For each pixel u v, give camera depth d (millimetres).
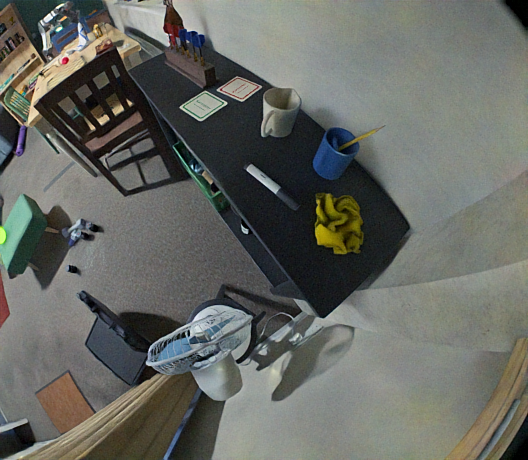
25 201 967
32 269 1172
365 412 226
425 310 235
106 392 956
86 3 996
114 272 1183
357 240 369
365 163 437
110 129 941
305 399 377
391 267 365
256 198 415
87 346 966
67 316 1090
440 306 201
